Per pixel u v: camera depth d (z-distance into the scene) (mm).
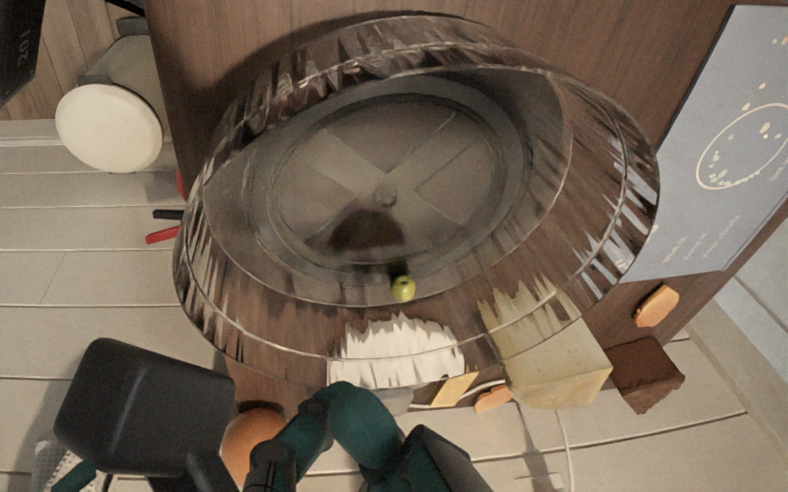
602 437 540
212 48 241
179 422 62
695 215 349
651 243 369
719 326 656
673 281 418
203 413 66
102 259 835
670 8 235
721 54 251
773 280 1225
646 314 437
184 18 229
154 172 1082
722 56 252
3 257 833
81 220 930
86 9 1100
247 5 227
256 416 502
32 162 1120
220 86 256
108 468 52
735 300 1350
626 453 519
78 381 63
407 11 232
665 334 495
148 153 945
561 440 542
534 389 346
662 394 458
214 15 229
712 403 561
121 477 516
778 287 1206
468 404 581
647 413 561
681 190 327
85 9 1100
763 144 302
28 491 491
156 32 233
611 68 259
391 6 230
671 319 472
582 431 550
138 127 897
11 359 648
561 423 474
